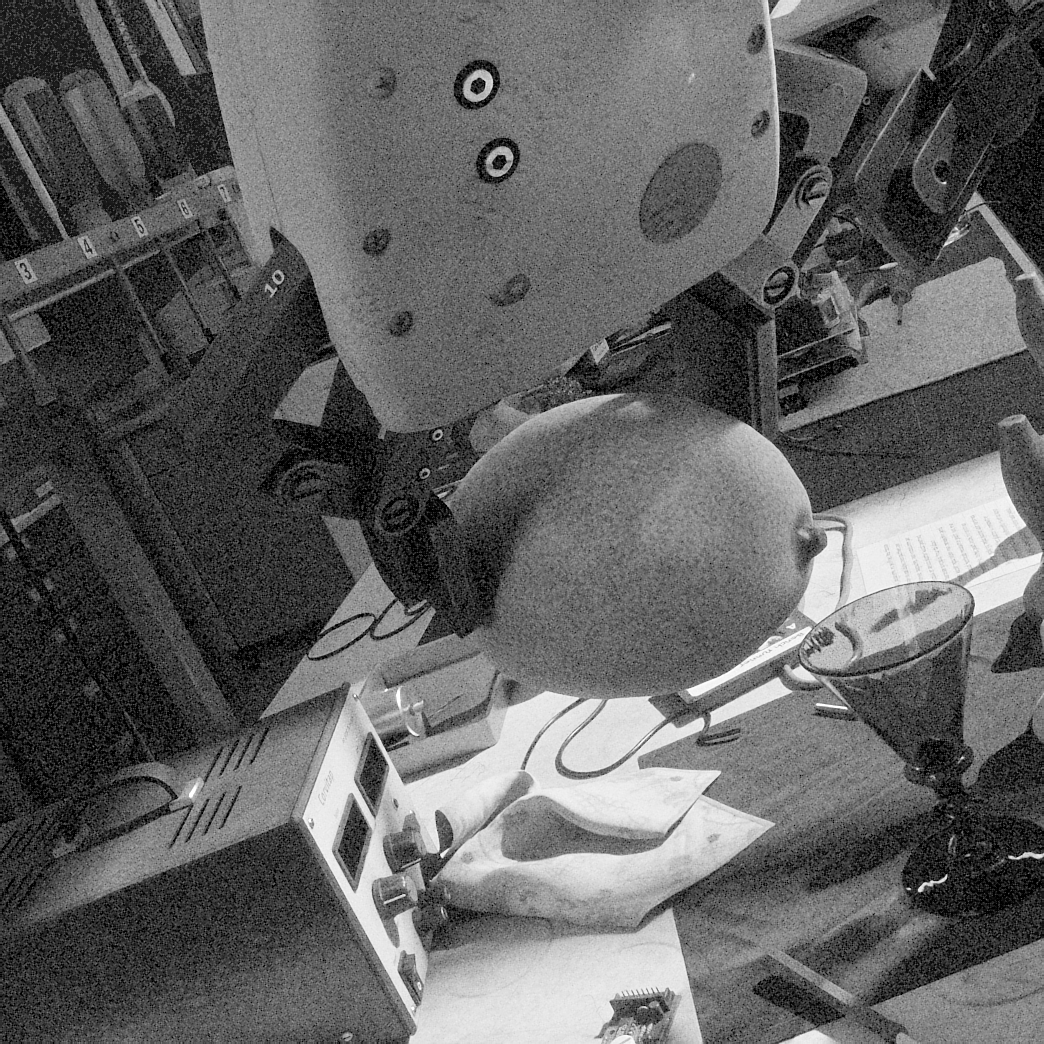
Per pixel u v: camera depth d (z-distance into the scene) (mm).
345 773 745
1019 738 720
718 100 266
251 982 693
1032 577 791
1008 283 1495
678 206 275
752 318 325
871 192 346
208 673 1231
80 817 797
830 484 1179
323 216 239
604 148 254
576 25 235
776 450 327
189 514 4310
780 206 316
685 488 309
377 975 688
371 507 291
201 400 265
